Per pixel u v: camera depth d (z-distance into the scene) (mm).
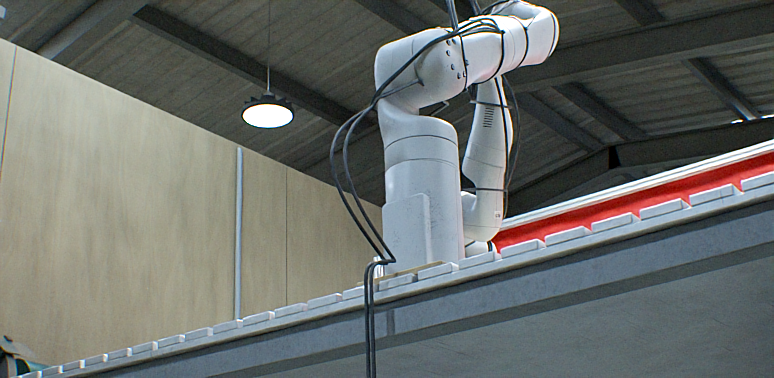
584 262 1088
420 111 8229
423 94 1359
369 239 1242
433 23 7683
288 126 8591
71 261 3085
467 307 1161
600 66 7304
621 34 7248
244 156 3825
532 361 1527
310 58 7830
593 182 9316
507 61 1549
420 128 1311
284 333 1316
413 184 1285
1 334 2821
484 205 1749
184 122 3625
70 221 3122
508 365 1543
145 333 3238
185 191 3542
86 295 3096
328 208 4132
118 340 3146
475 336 1386
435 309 1186
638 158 9090
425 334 1210
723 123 9058
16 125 3050
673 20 6972
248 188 3796
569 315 1314
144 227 3353
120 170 3335
